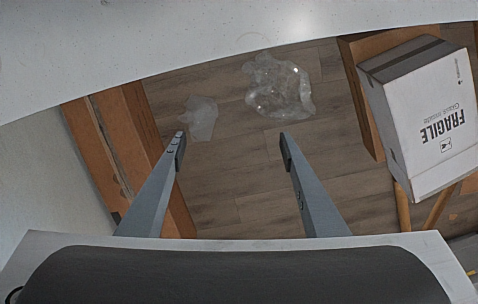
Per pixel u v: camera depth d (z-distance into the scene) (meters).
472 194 1.877
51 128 1.254
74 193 1.347
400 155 1.198
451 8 0.522
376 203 1.877
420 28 1.205
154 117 1.600
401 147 1.143
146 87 1.526
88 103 1.281
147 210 0.126
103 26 0.541
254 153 1.704
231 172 1.755
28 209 1.019
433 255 0.069
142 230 0.115
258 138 1.664
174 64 0.581
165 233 1.611
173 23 0.545
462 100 1.052
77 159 1.426
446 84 1.024
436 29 1.203
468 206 1.925
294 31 0.556
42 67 0.569
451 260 0.067
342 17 0.542
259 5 0.533
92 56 0.566
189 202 1.844
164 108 1.579
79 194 1.386
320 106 1.587
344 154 1.715
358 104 1.498
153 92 1.539
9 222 0.907
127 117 1.315
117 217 1.560
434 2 0.520
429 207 1.911
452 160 1.174
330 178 1.785
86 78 0.586
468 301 0.056
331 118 1.617
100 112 1.302
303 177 0.149
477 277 1.624
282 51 1.458
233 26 0.551
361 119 1.549
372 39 1.236
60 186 1.251
